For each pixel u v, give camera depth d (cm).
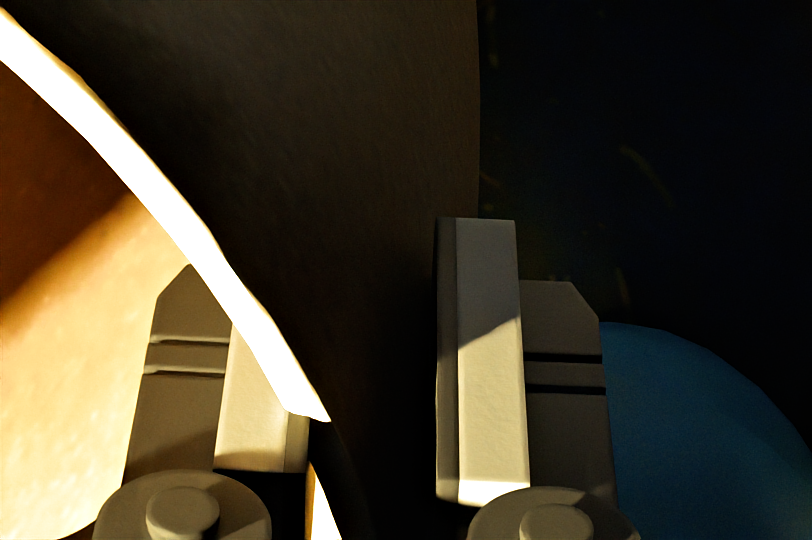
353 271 15.7
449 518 14.2
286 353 14.2
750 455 29.5
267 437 14.3
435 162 18.6
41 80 13.4
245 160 14.6
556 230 32.6
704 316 32.7
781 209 31.0
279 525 14.1
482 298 15.8
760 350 32.7
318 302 14.9
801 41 29.2
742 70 29.8
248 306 14.1
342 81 16.8
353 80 17.0
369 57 17.6
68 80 13.4
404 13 19.0
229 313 14.2
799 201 30.8
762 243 31.5
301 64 16.2
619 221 32.1
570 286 16.7
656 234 32.0
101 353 28.3
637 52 30.2
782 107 30.0
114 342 28.4
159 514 13.2
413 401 16.6
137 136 13.6
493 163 32.1
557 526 13.3
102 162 30.4
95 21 14.0
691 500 28.8
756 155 30.6
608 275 32.8
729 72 29.9
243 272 14.0
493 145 31.9
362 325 15.6
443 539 14.3
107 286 29.1
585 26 30.2
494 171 32.2
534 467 14.8
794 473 30.0
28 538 26.3
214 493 13.6
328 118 16.2
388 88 17.8
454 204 19.2
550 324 16.3
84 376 28.1
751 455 29.5
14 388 27.9
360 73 17.2
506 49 30.8
